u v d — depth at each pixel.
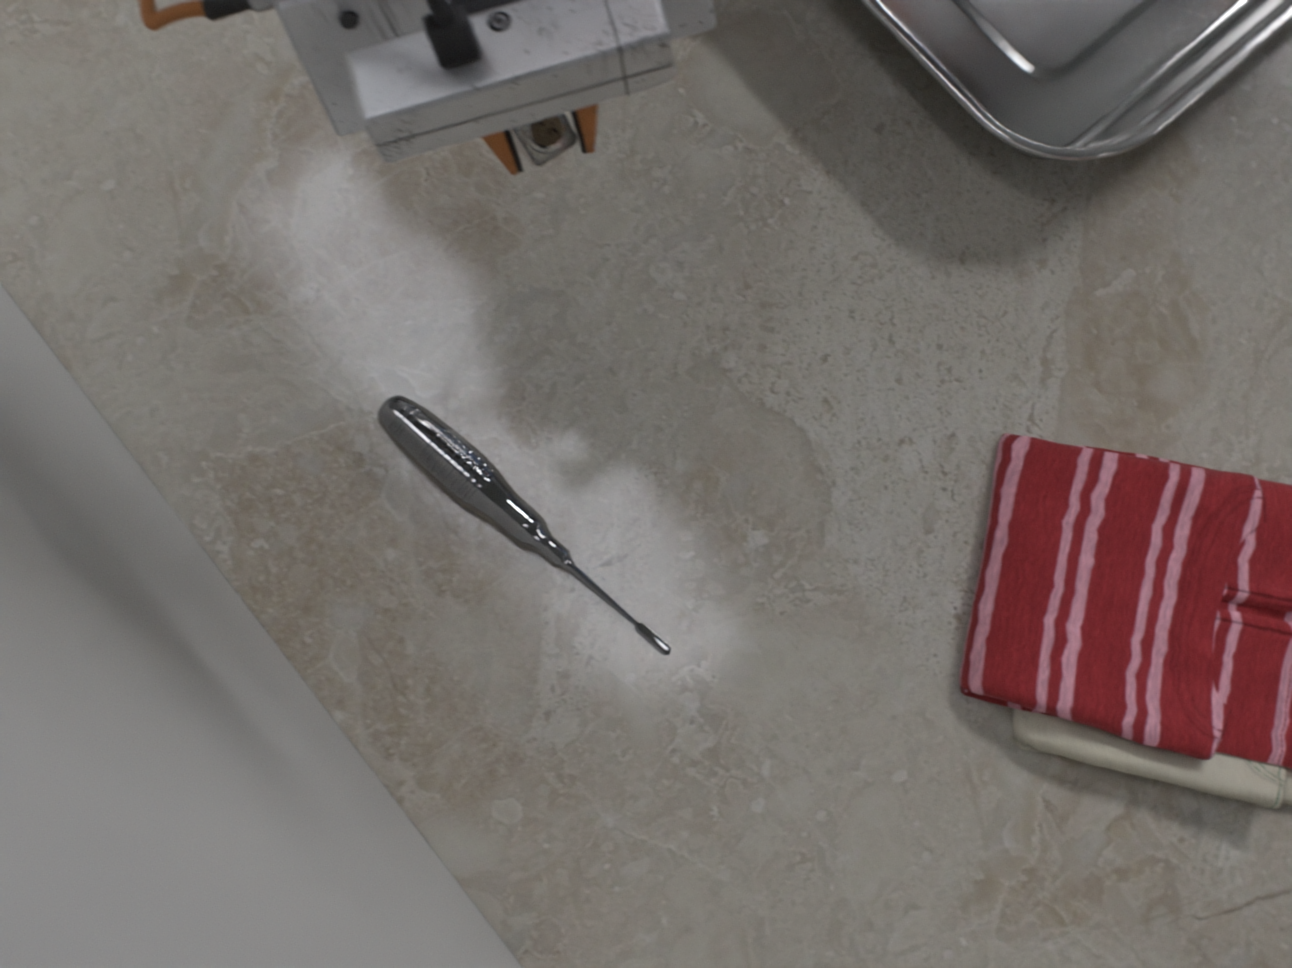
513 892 0.722
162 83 0.787
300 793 0.580
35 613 0.454
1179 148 0.765
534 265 0.766
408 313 0.765
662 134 0.774
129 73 0.788
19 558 0.478
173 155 0.781
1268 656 0.716
